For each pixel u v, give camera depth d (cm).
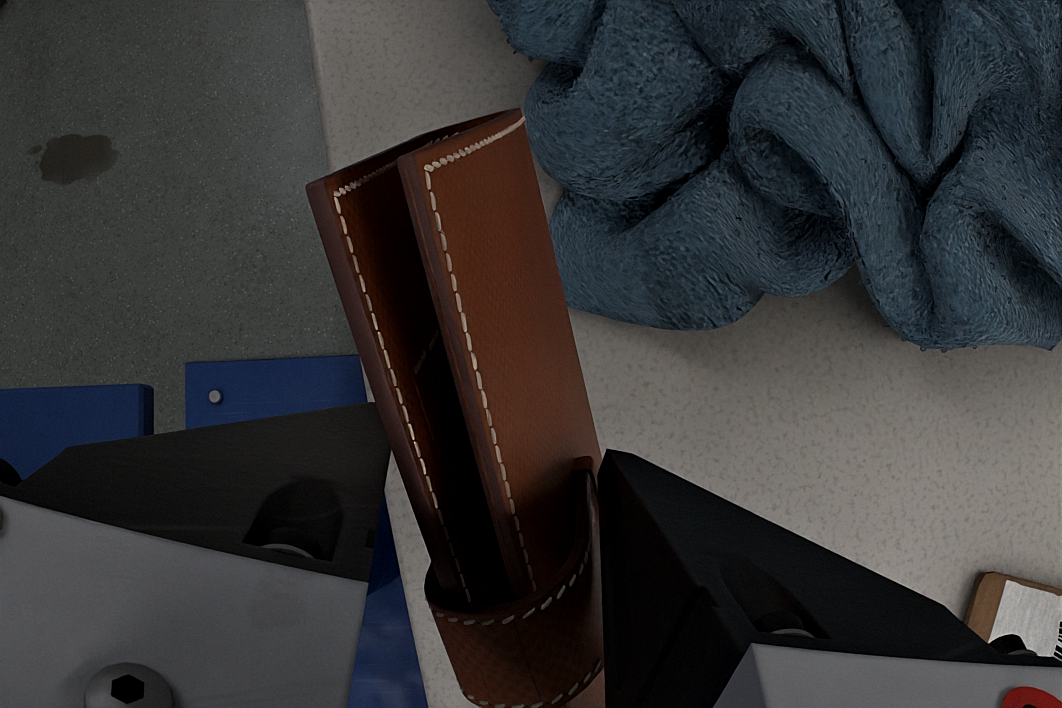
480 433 10.9
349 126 34.8
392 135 34.6
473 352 10.9
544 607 11.0
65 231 132.2
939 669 7.2
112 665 5.4
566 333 16.6
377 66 35.0
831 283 29.9
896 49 28.2
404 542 32.5
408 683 118.2
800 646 7.6
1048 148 28.7
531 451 12.4
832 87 29.0
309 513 8.8
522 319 12.9
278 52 132.9
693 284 29.3
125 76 134.8
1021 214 26.8
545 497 12.7
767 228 31.5
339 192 10.7
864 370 32.0
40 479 7.3
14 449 33.6
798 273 30.1
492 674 11.3
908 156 28.1
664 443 32.2
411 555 32.4
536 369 13.2
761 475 31.8
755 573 9.5
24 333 130.7
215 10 134.9
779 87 28.3
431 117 34.5
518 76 34.5
